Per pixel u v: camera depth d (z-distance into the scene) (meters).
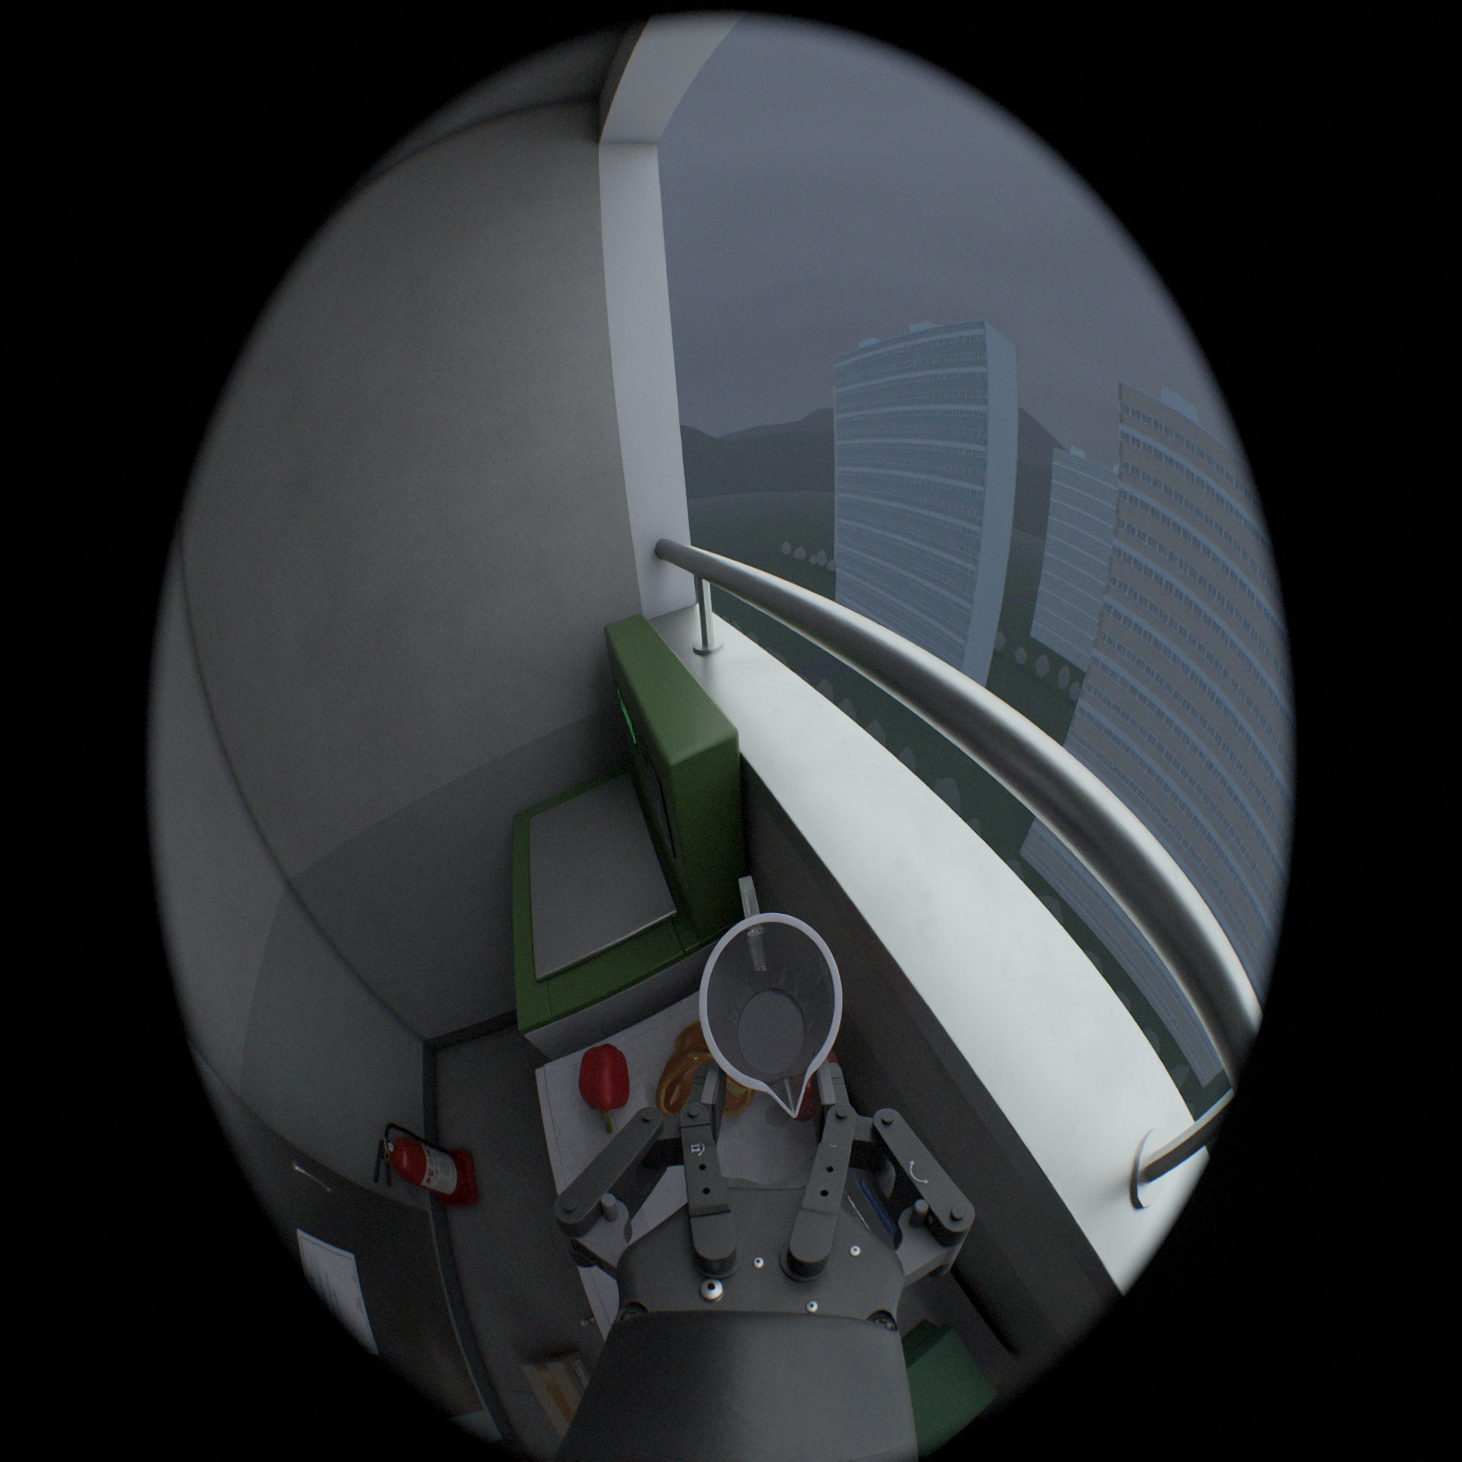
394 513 0.448
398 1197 0.410
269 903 0.373
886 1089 0.303
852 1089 0.389
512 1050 1.150
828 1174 0.076
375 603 0.494
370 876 0.690
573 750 0.902
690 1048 0.436
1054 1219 0.067
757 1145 0.368
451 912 0.888
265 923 0.333
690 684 0.507
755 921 0.173
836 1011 0.142
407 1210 0.351
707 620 0.651
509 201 0.220
